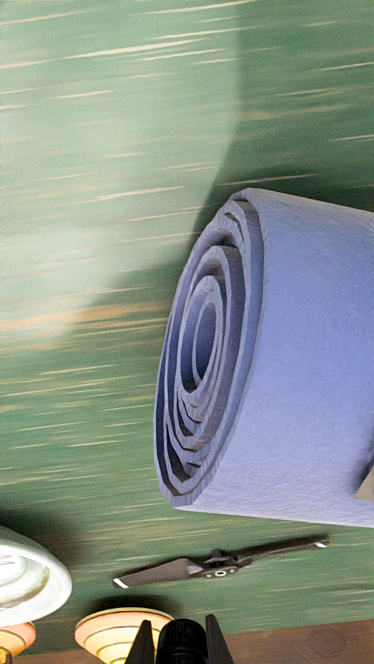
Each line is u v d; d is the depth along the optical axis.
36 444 0.316
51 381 0.286
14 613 0.395
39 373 0.282
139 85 0.198
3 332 0.264
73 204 0.225
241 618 0.472
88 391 0.292
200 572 0.400
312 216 0.187
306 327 0.170
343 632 0.751
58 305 0.256
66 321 0.262
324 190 0.228
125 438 0.318
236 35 0.189
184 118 0.206
